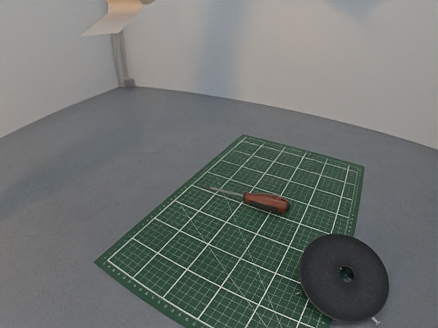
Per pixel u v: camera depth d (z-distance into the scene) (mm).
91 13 851
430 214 365
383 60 552
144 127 690
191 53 866
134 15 229
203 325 245
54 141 647
